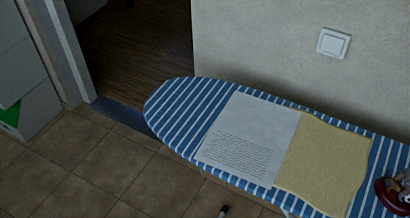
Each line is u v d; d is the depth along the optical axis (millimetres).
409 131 1079
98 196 1857
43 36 1851
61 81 2078
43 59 1975
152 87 2386
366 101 1085
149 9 3004
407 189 802
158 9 3002
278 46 1114
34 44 1912
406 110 1036
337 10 940
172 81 1155
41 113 2106
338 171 925
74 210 1807
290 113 1057
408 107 1026
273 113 1058
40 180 1925
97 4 2879
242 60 1230
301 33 1041
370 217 842
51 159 2013
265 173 922
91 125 2174
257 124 1031
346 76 1062
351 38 973
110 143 2083
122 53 2625
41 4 1771
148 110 1073
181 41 2710
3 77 1794
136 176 1934
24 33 1809
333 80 1095
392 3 860
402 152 962
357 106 1115
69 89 2160
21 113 1976
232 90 1125
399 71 967
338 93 1118
